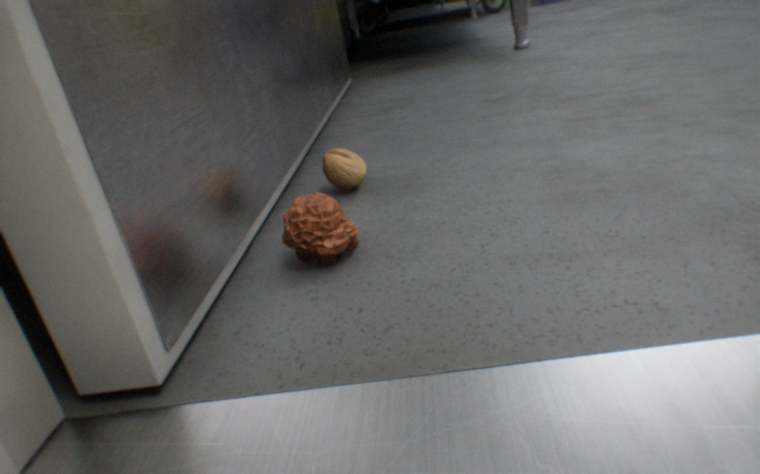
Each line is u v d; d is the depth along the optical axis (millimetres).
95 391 287
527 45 1198
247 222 437
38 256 258
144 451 254
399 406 251
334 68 964
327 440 240
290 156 592
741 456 196
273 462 234
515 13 1173
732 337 254
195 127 367
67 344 276
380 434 237
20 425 258
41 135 235
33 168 241
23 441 259
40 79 229
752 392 221
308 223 372
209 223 367
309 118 711
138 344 274
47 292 265
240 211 425
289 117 612
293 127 623
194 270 336
